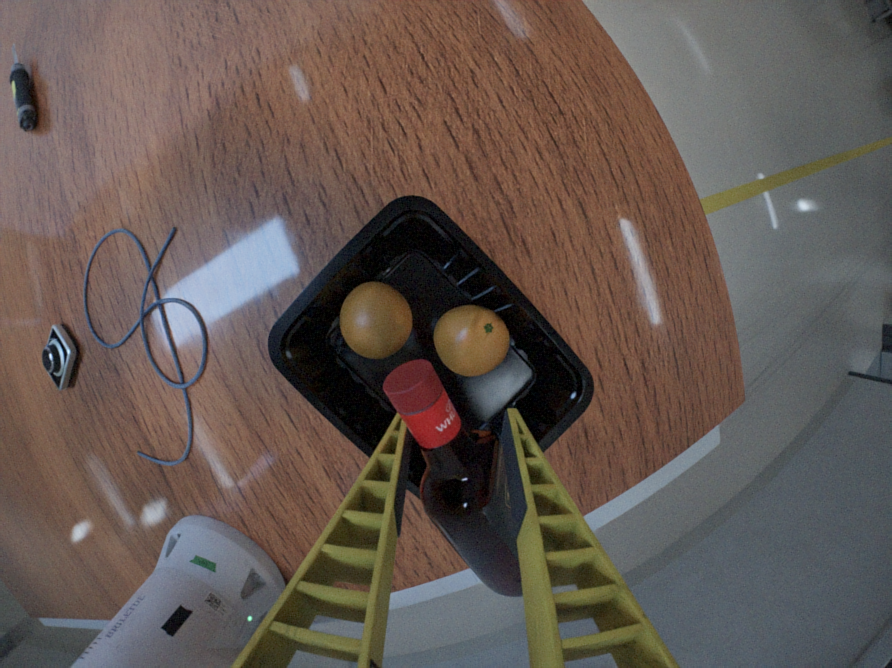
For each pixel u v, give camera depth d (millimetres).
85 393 245
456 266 232
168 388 253
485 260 209
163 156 226
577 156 252
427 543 286
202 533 246
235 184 237
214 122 227
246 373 257
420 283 257
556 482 109
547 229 259
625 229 262
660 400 284
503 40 234
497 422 270
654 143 254
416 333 262
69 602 280
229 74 220
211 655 148
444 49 233
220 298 248
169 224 236
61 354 220
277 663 58
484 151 248
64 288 229
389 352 225
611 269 266
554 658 53
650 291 270
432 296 259
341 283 218
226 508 270
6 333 223
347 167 243
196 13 201
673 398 285
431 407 124
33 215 211
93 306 236
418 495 225
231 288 248
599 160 254
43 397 240
